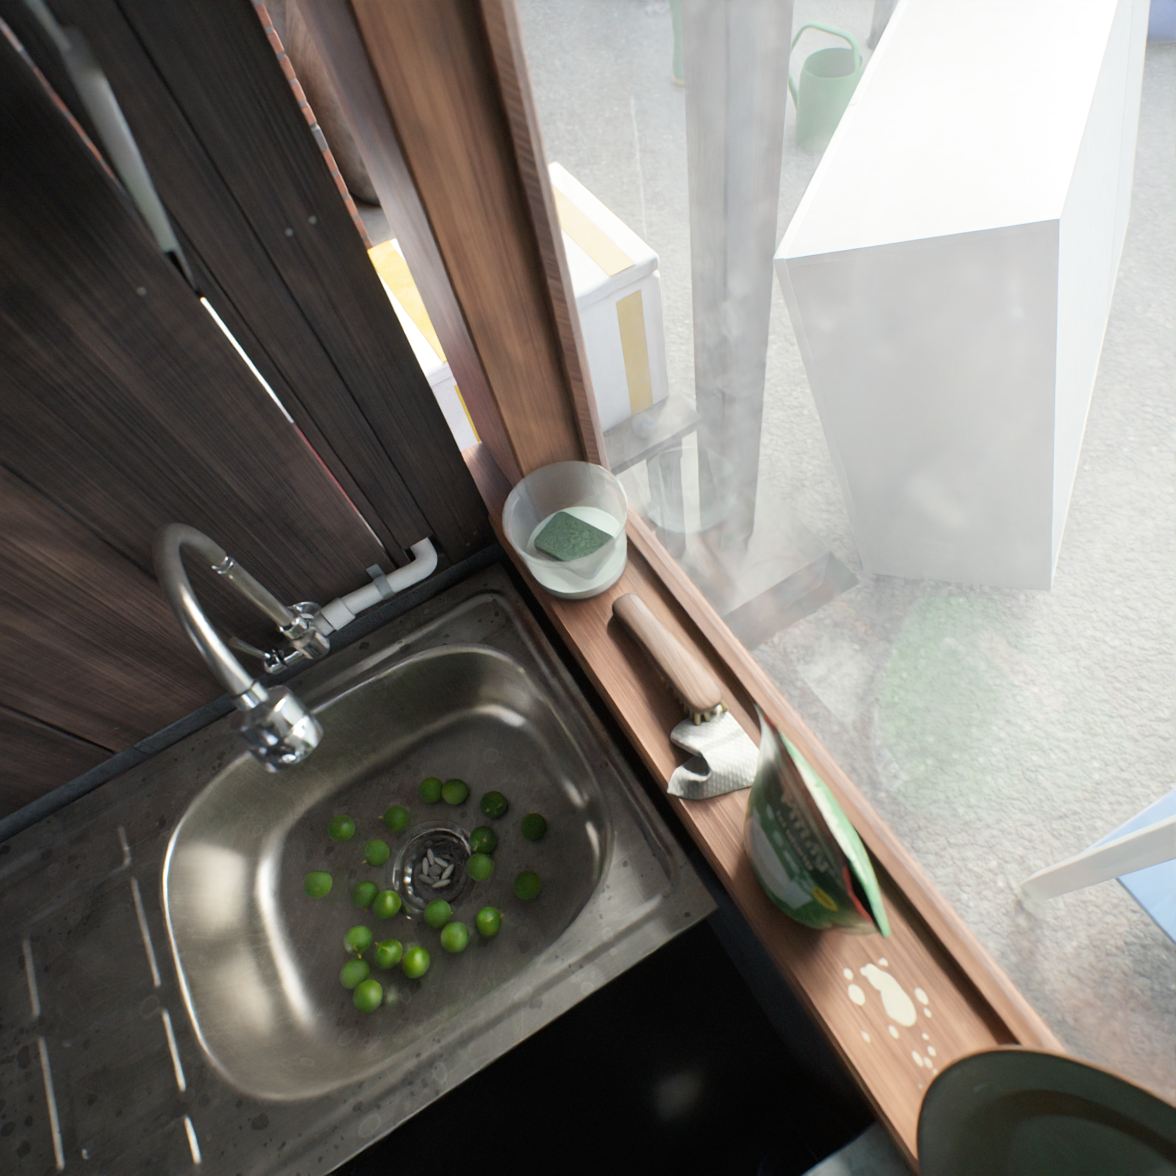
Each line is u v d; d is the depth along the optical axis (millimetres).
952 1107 453
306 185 457
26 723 660
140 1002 658
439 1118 1216
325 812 868
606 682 670
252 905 807
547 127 2556
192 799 745
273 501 621
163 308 467
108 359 472
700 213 1001
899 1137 490
